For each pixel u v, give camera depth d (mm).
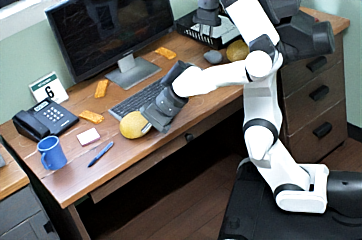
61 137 2108
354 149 2762
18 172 1891
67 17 2083
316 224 2202
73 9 2085
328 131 2606
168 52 2449
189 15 2635
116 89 2312
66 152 2012
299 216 2258
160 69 2352
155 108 1732
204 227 2562
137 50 2341
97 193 1898
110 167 1875
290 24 1714
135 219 2714
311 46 1739
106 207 2838
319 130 2518
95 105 2243
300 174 2207
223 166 2890
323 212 2245
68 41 2124
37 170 1961
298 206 2170
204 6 2127
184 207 2703
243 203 2364
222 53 2355
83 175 1874
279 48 1561
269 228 2242
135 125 1950
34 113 2177
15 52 2251
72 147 2030
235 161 2900
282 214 2289
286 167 2141
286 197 2160
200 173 2886
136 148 1931
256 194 2390
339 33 2367
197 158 2996
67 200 1796
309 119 2475
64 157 1943
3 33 2183
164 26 2374
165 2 2329
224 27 2541
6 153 2009
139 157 1915
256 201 2355
